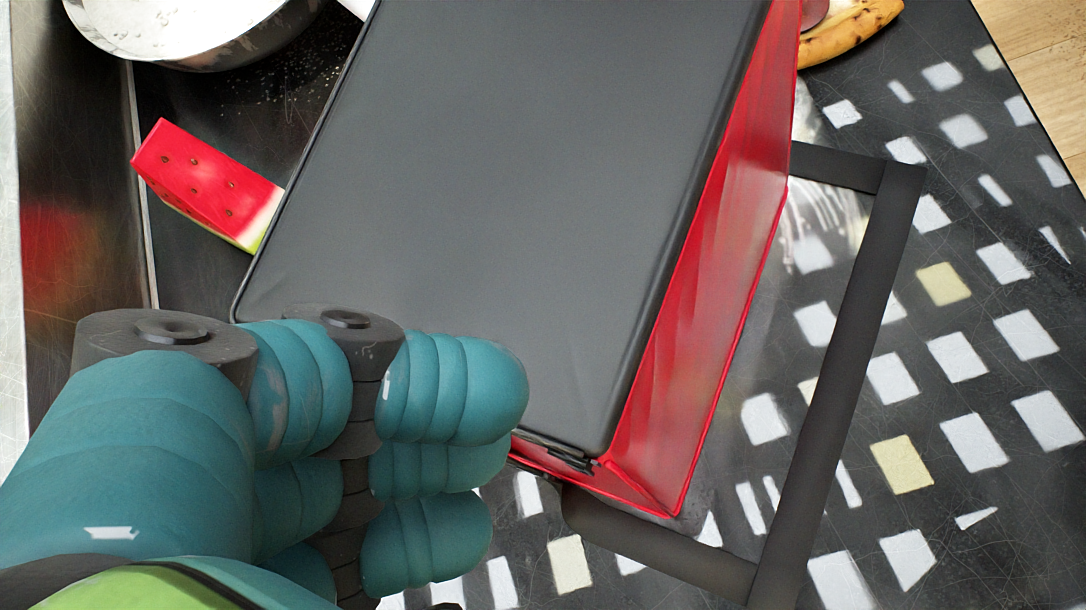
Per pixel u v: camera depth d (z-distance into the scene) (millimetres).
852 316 523
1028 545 465
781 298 540
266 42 647
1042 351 492
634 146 299
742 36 305
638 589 510
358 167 327
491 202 307
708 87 302
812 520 494
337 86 346
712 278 366
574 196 300
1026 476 475
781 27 343
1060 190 517
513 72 321
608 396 278
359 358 82
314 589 107
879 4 566
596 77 311
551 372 284
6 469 495
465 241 305
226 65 660
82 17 668
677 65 306
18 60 606
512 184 307
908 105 557
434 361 87
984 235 520
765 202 467
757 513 506
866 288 526
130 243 663
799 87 581
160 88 731
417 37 339
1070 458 472
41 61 632
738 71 303
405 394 85
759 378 529
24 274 540
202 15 641
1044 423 481
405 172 321
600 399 278
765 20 316
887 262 528
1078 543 459
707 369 439
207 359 65
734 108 309
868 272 529
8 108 585
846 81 573
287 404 73
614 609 510
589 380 280
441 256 306
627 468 325
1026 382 490
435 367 87
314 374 76
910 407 502
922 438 495
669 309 305
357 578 114
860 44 579
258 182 613
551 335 287
